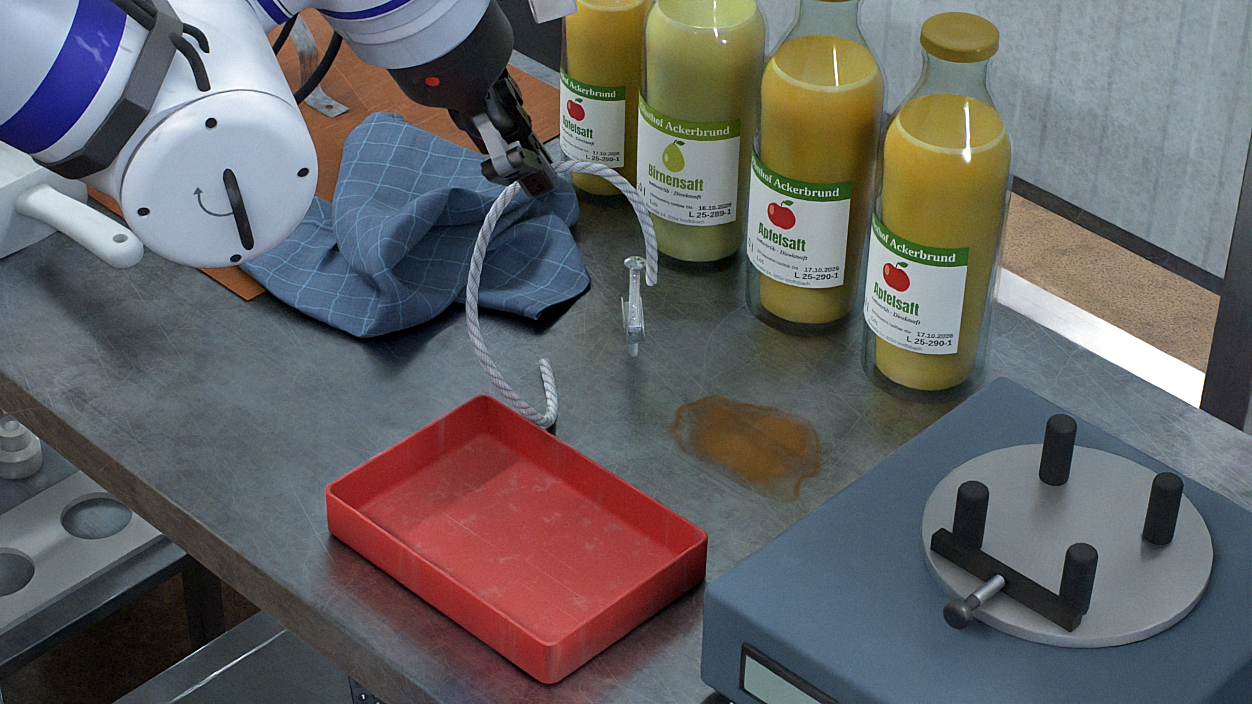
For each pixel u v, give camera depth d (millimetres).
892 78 1926
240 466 1622
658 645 1498
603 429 1661
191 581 2576
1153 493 1419
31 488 2607
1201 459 1648
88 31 1163
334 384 1693
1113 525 1449
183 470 1617
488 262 1803
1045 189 1864
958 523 1417
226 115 1193
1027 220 3479
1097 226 1922
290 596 1533
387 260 1725
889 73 1926
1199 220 1770
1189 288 3357
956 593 1401
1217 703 1367
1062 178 1847
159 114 1187
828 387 1702
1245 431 1815
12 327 1736
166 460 1625
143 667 2737
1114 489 1475
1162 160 1771
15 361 1705
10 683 2709
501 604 1520
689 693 1466
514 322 1754
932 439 1525
